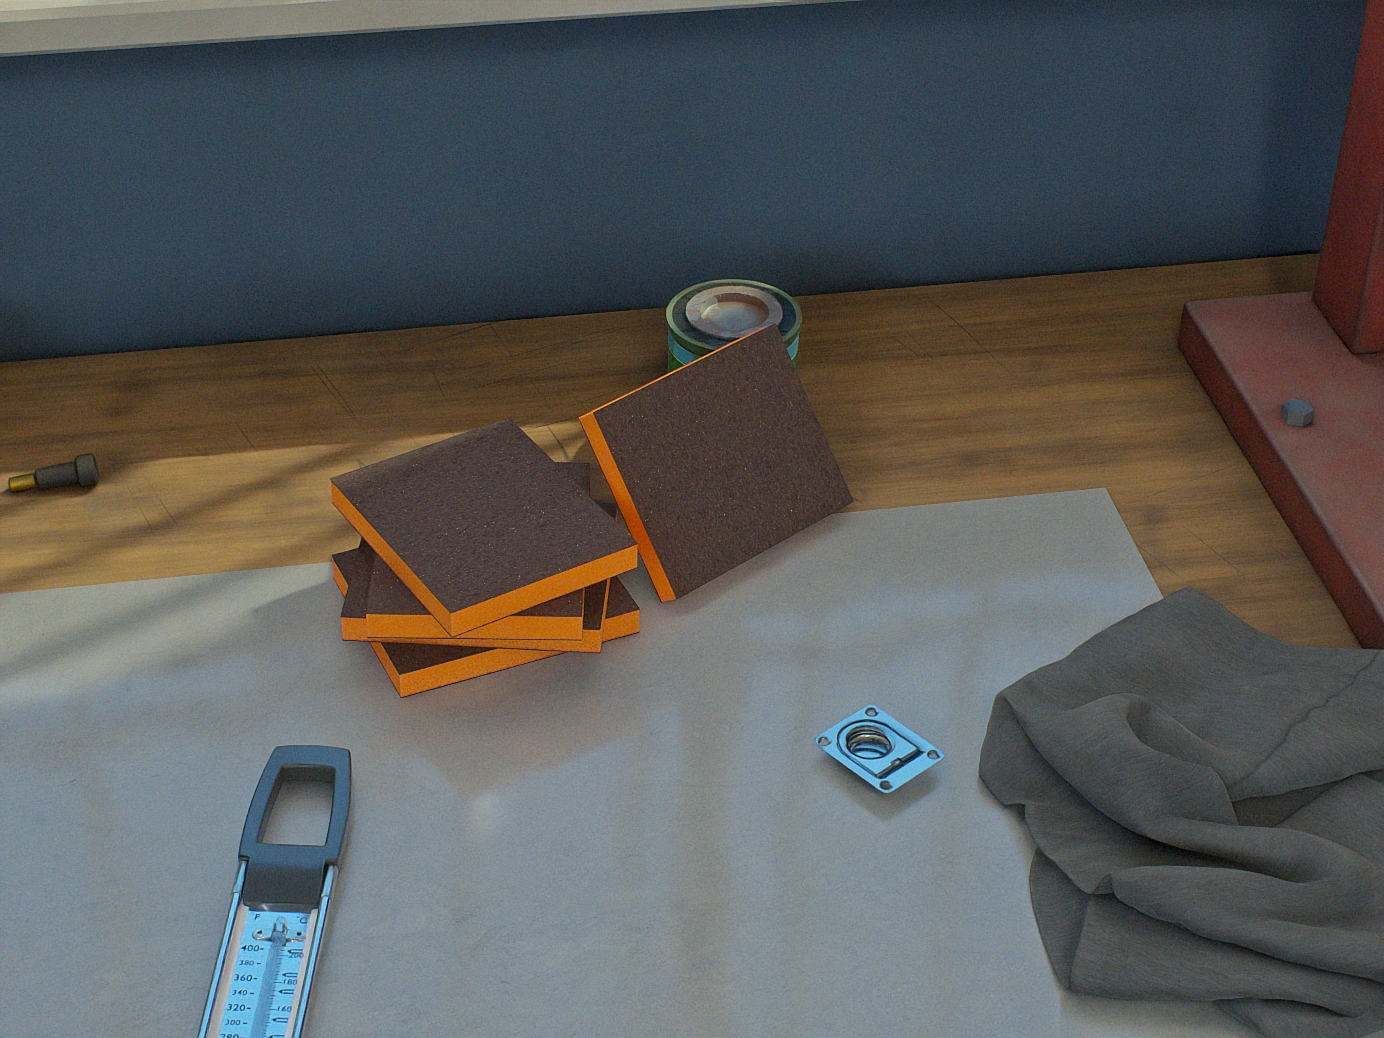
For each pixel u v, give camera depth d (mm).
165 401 1384
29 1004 1037
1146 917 1055
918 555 1283
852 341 1441
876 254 1492
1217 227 1523
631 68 1393
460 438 1260
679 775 1151
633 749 1164
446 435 1362
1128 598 1258
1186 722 1166
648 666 1211
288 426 1367
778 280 1490
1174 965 1036
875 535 1296
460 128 1397
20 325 1420
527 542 1193
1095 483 1336
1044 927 1076
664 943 1069
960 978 1055
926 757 1150
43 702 1185
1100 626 1240
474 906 1084
